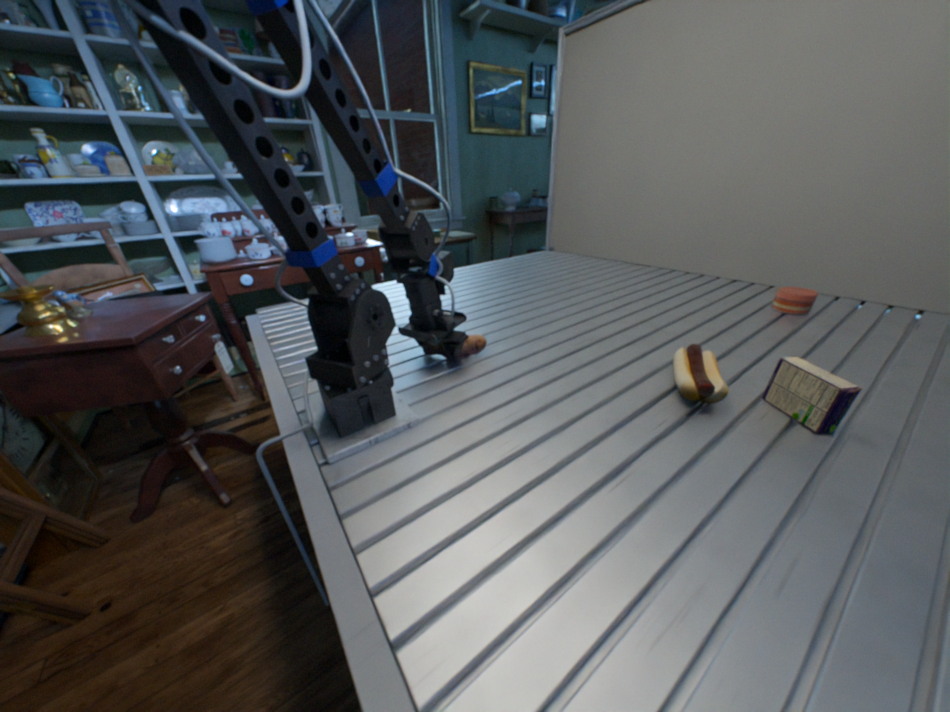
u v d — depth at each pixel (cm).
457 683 24.9
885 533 32.2
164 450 121.6
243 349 170.1
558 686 23.6
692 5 95.7
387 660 25.5
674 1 98.7
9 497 95.4
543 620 27.1
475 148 307.1
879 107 75.5
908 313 78.0
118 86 176.9
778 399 49.0
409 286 58.5
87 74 158.7
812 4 78.7
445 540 33.8
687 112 104.2
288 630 88.9
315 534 35.1
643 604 28.9
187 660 84.1
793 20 81.7
